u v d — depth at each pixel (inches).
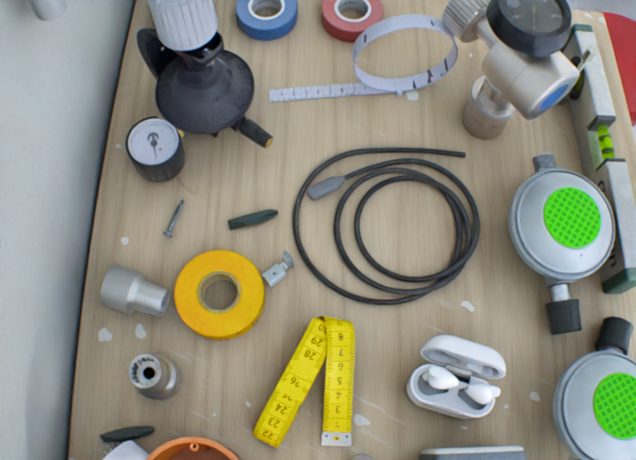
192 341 16.44
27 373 13.33
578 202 15.57
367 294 17.10
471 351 14.69
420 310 16.99
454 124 19.15
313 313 16.85
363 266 17.38
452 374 14.07
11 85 12.24
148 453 15.31
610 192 16.85
